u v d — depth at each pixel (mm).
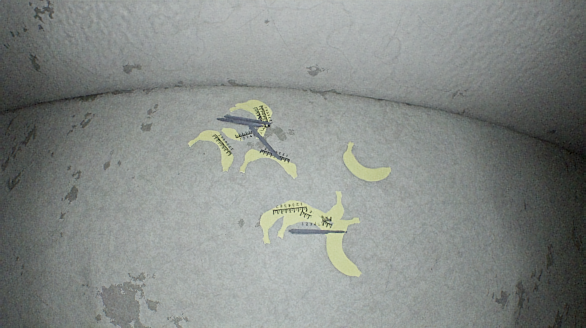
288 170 552
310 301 423
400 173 583
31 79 431
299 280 442
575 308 345
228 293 413
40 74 431
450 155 636
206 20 431
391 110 685
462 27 390
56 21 291
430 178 588
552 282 435
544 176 684
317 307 418
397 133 645
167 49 496
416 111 701
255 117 613
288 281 439
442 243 503
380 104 690
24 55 325
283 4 406
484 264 478
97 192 462
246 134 585
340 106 664
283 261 457
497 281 452
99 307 335
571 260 478
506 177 634
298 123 618
